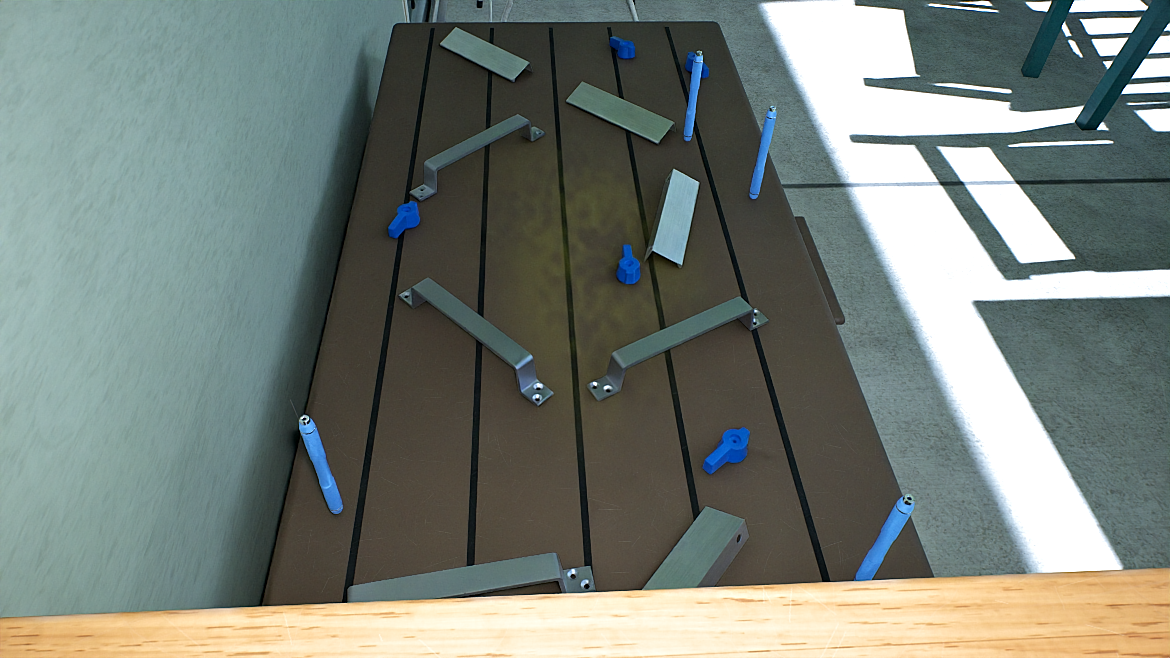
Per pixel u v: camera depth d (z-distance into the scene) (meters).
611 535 0.636
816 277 0.856
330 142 1.034
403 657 0.220
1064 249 1.753
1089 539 1.259
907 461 1.355
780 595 0.234
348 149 1.127
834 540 0.637
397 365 0.755
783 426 0.714
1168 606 0.234
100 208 0.473
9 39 0.399
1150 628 0.230
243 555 0.689
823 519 0.650
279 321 0.809
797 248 0.885
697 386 0.745
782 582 0.611
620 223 0.910
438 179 0.961
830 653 0.223
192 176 0.612
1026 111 2.152
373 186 0.948
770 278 0.850
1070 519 1.283
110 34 0.494
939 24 2.503
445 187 0.950
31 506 0.408
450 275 0.843
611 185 0.959
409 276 0.841
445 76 1.131
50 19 0.434
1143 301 1.642
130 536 0.500
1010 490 1.319
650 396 0.735
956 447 1.377
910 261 1.714
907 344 1.544
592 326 0.796
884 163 1.968
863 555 0.628
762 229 0.907
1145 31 1.870
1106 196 1.892
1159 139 2.069
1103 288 1.667
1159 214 1.847
